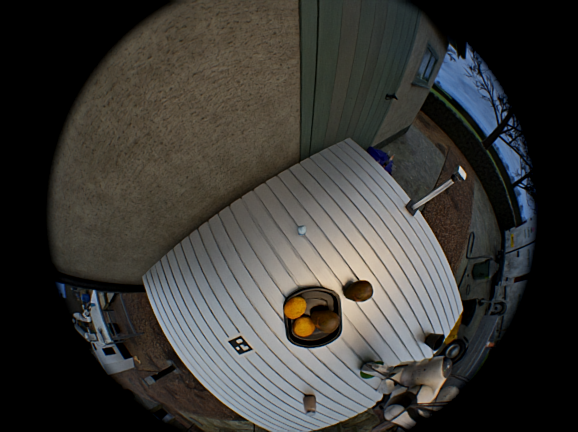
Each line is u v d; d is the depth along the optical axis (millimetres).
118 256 354
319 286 424
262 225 500
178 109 245
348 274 430
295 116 552
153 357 666
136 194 315
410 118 1485
